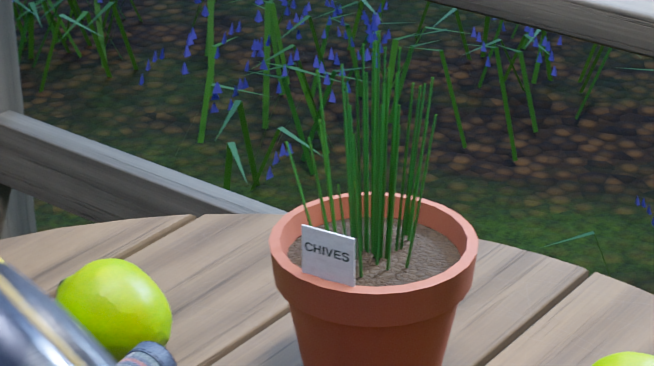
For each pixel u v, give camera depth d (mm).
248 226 1027
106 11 3863
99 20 3666
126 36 3570
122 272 839
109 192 1680
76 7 3935
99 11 3664
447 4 1231
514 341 896
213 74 3516
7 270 141
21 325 126
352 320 769
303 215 840
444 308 781
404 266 801
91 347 135
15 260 983
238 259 985
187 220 1041
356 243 823
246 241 1008
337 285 764
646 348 887
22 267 974
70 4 3682
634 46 1133
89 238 1011
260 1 3161
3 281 136
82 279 834
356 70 3490
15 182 1790
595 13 1144
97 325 825
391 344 785
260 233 1018
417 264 803
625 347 888
